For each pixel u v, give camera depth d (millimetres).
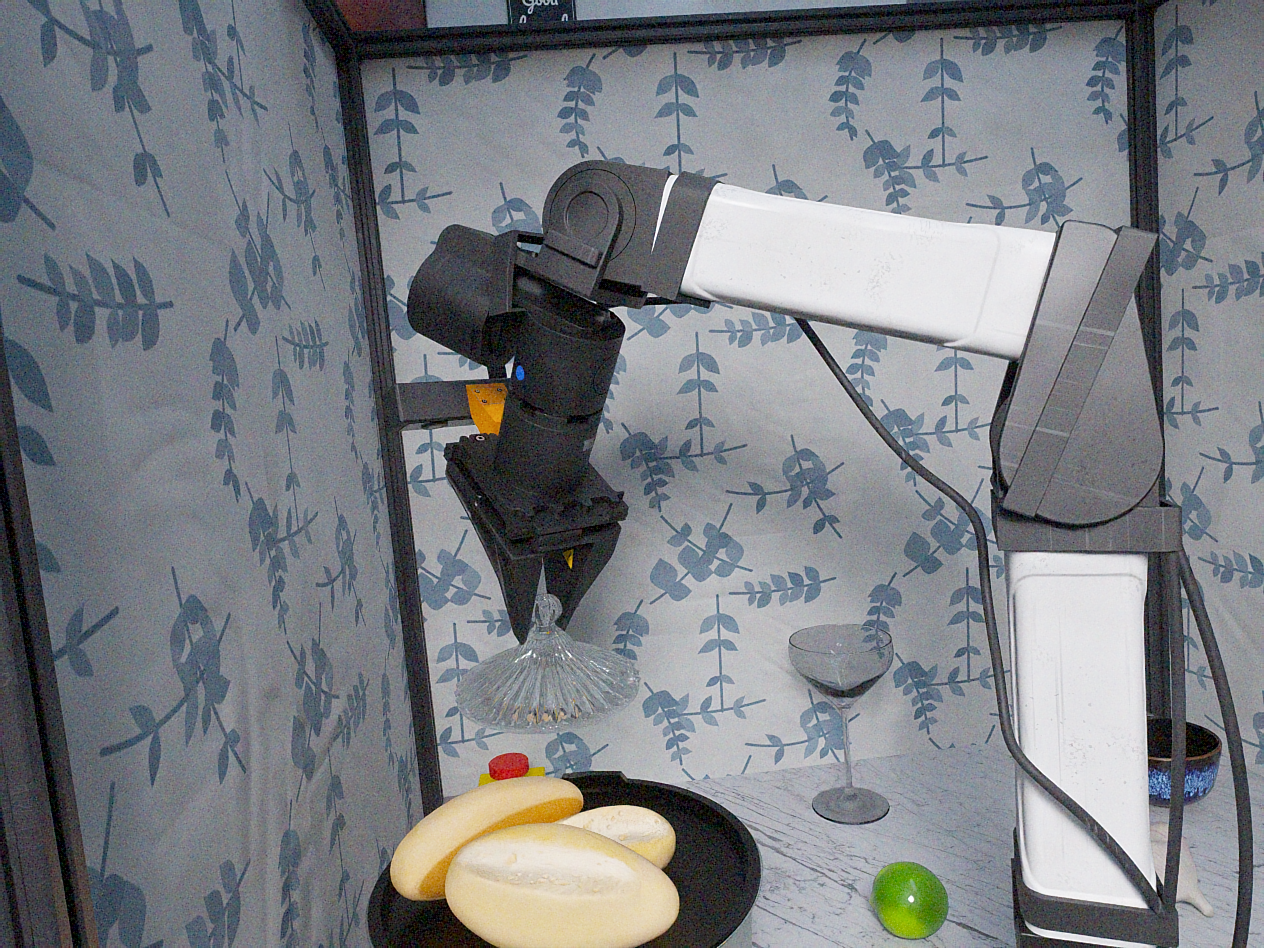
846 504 930
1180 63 863
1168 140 889
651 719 932
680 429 906
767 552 927
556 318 452
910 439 930
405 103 850
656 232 419
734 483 917
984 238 373
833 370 453
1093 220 927
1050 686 389
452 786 919
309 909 521
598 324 456
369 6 1208
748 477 918
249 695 459
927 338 396
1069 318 349
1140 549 355
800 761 953
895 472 932
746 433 913
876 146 898
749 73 879
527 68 858
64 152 328
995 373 932
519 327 491
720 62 875
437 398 549
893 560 941
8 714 241
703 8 946
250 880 437
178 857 364
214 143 485
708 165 883
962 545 947
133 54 394
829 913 690
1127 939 380
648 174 417
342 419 716
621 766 934
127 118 382
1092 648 380
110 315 351
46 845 247
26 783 243
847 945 649
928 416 930
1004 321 369
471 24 919
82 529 315
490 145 862
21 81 304
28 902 246
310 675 566
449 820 528
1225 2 801
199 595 409
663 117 875
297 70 679
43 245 308
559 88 863
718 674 935
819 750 954
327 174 746
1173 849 368
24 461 285
